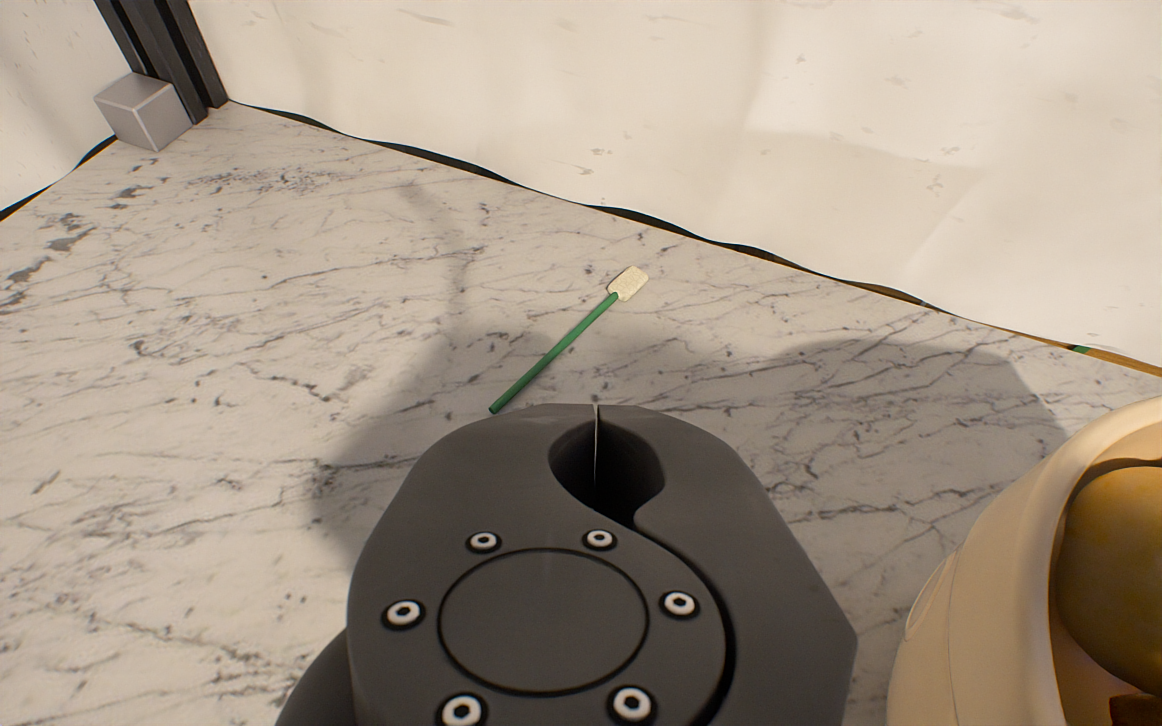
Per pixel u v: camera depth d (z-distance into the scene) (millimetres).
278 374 351
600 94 387
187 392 339
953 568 210
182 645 266
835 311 418
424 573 76
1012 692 146
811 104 355
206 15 441
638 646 65
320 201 438
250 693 258
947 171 357
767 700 59
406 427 338
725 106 370
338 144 477
